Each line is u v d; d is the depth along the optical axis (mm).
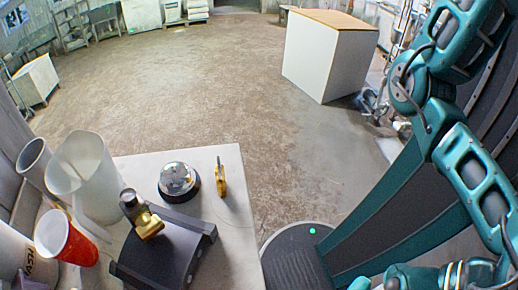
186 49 2856
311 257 876
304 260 869
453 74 136
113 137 1733
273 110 1907
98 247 312
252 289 281
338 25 1448
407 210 380
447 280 102
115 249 313
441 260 925
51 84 2236
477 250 856
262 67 2432
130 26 3465
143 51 2953
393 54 2895
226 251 321
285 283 808
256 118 1838
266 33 3267
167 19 3509
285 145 1640
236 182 403
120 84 2322
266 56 2638
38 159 284
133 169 423
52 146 1692
